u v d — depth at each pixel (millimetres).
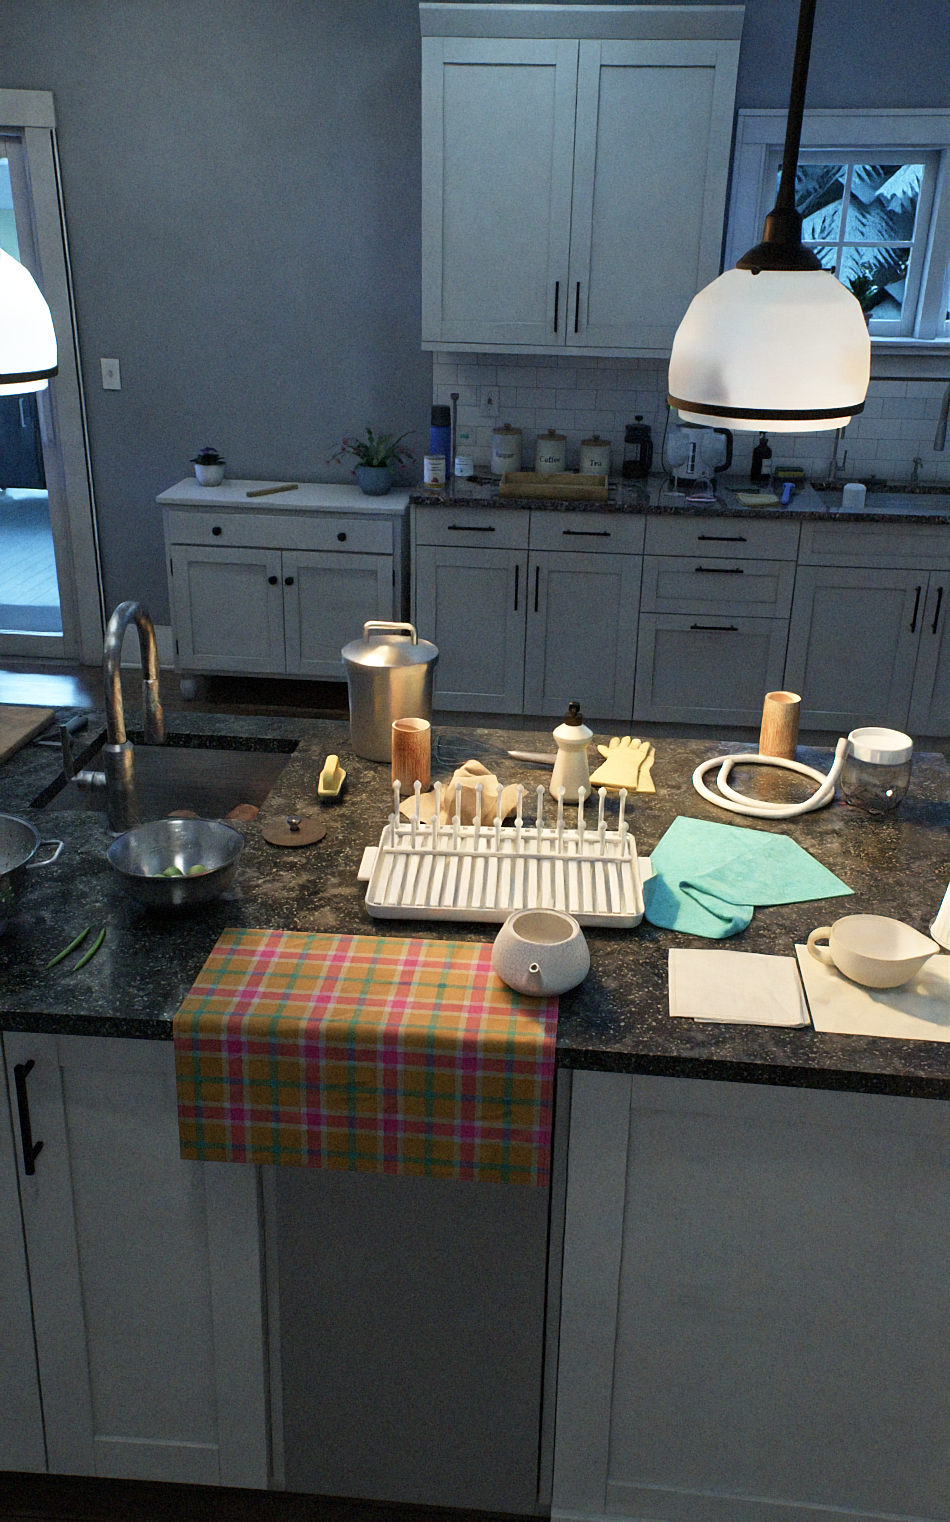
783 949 1868
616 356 4726
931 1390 1831
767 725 2475
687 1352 1848
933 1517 1910
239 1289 1869
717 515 4593
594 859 2030
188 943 1845
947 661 4756
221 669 5219
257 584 5086
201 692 5409
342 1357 1897
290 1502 2102
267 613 5125
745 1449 1900
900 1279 1770
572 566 4740
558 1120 1744
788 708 2449
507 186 4562
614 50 4383
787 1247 1769
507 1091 1662
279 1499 2106
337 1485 1985
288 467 5308
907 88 4646
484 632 4867
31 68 4869
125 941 1847
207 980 1758
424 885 1947
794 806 2279
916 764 2502
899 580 4657
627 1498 1943
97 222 5036
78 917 1905
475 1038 1647
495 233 4619
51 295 5127
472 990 1749
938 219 4783
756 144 4729
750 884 2024
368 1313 1864
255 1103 1703
